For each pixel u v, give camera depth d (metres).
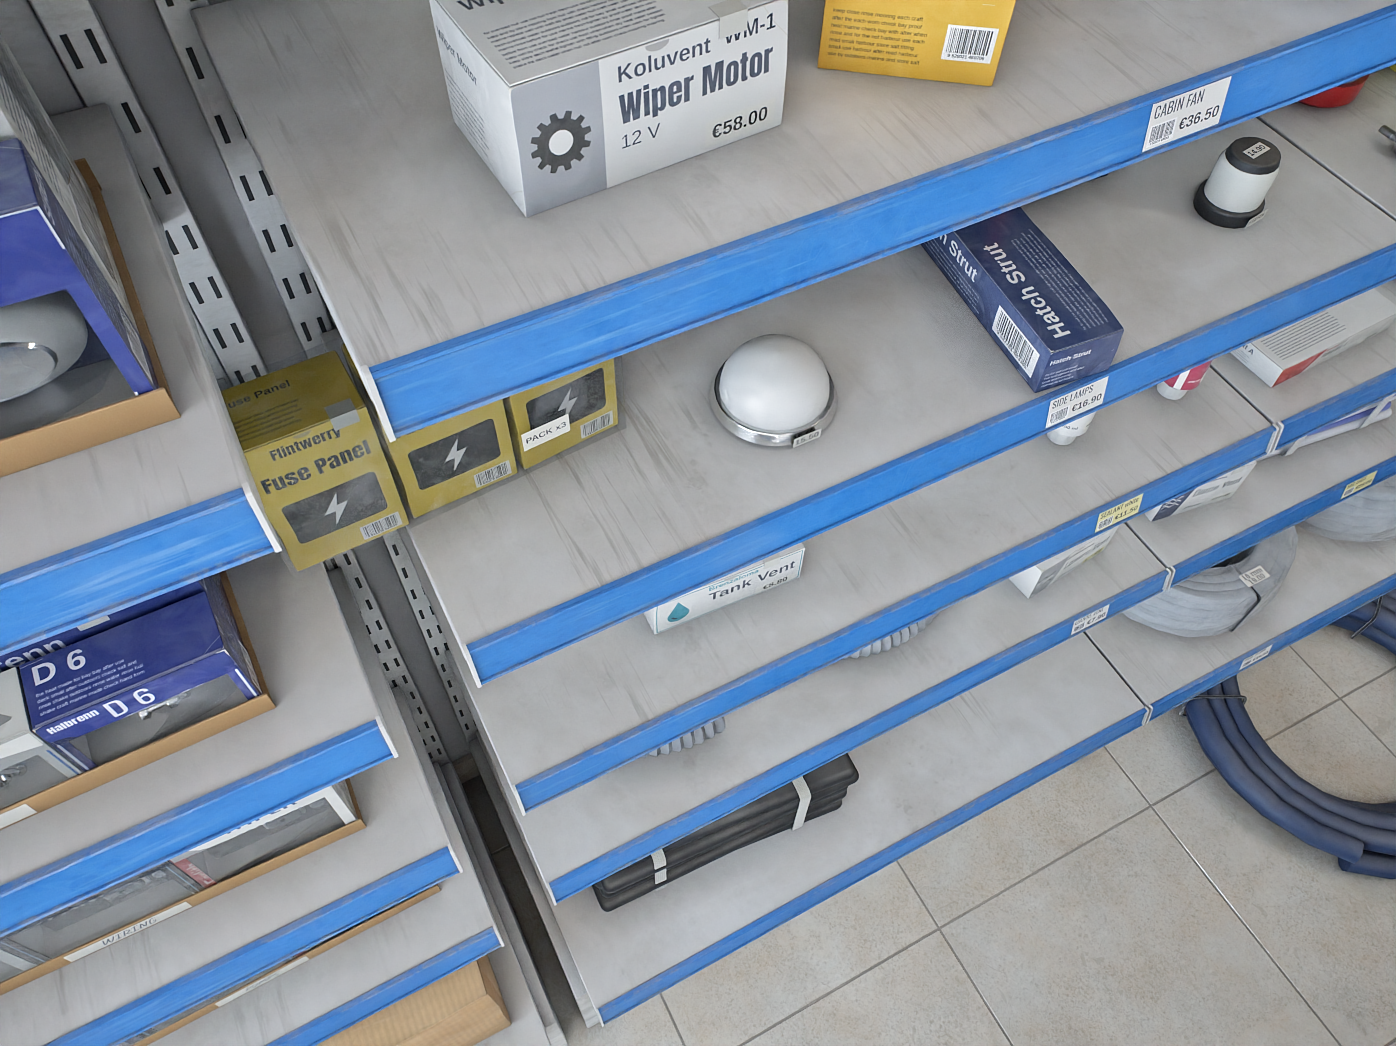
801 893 1.520
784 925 1.755
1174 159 1.081
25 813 0.713
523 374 0.559
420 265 0.563
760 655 1.073
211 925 0.959
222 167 0.838
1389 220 1.032
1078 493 1.193
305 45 0.671
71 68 0.678
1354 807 1.806
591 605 0.790
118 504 0.523
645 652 1.072
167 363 0.574
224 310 0.860
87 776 0.716
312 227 0.578
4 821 0.708
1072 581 1.503
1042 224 1.024
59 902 0.719
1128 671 1.726
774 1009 1.685
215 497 0.523
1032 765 1.633
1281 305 0.979
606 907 1.463
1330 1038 1.679
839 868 1.540
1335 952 1.751
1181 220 1.029
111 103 0.704
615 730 1.025
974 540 1.155
